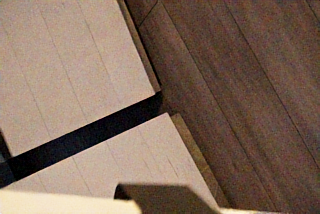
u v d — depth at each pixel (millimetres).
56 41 2377
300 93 1969
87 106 2392
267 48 2016
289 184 2172
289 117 2050
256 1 1980
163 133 2463
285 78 1999
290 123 2056
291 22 1891
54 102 2346
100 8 2460
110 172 2353
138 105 2829
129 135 2418
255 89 2137
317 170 2033
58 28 2386
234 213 66
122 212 63
